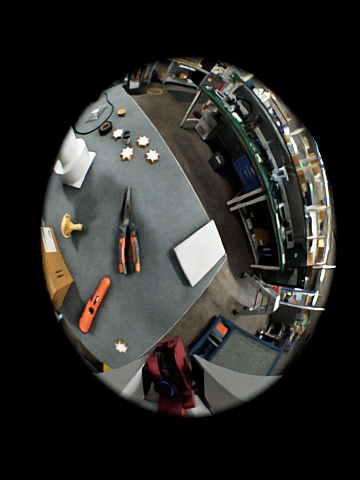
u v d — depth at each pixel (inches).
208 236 15.38
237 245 66.04
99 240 9.17
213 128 47.00
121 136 9.97
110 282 9.48
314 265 38.53
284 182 43.13
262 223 62.22
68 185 6.24
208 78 47.09
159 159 13.17
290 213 48.48
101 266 9.09
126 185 10.98
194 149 54.31
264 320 99.60
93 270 8.47
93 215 8.80
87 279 7.87
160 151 13.26
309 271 34.59
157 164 13.01
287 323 83.58
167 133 46.30
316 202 28.65
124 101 9.26
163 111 45.27
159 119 43.97
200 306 50.07
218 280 56.49
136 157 11.54
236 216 67.34
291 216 48.57
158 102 43.39
